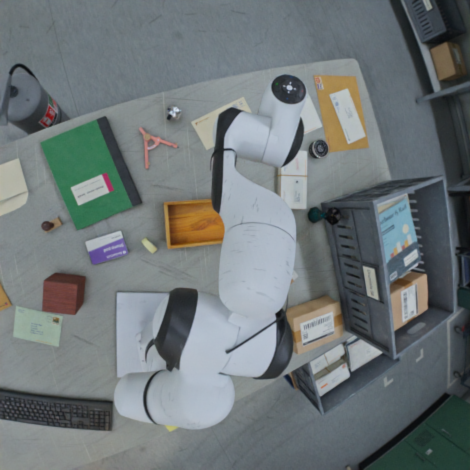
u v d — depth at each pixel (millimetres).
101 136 772
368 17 1954
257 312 330
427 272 1064
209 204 906
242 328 353
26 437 785
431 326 952
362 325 1032
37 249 767
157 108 836
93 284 828
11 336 758
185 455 1821
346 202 899
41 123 981
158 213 870
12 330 758
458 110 2263
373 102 2023
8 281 745
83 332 830
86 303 826
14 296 754
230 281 330
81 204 774
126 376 549
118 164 796
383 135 2079
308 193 1026
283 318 381
